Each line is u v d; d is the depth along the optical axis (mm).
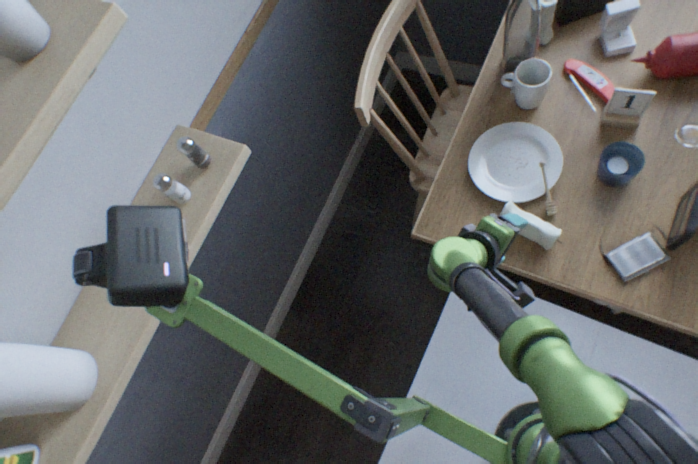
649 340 1403
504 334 407
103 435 1093
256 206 1364
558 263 855
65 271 861
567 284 837
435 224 947
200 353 1352
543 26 980
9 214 736
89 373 808
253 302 1533
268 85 1232
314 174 1626
